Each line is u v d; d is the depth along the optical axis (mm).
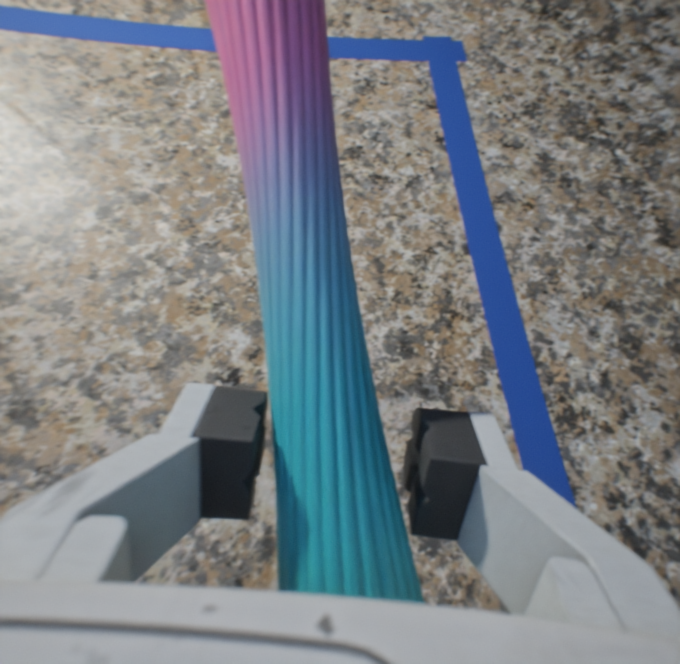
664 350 247
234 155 270
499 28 338
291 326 86
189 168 263
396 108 299
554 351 240
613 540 70
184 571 185
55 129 264
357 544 79
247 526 193
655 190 291
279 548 85
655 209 285
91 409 206
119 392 210
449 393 225
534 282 256
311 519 80
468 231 265
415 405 221
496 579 82
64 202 246
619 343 246
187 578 184
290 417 85
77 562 57
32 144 258
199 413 84
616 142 304
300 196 89
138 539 74
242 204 257
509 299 250
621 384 236
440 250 259
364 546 79
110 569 58
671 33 350
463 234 265
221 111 282
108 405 207
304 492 82
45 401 205
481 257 259
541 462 216
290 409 85
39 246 235
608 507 211
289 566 82
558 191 284
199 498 84
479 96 310
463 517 87
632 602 62
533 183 285
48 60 282
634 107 318
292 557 82
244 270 241
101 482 67
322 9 100
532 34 339
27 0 298
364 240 256
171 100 281
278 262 88
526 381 231
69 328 219
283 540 84
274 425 88
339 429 83
